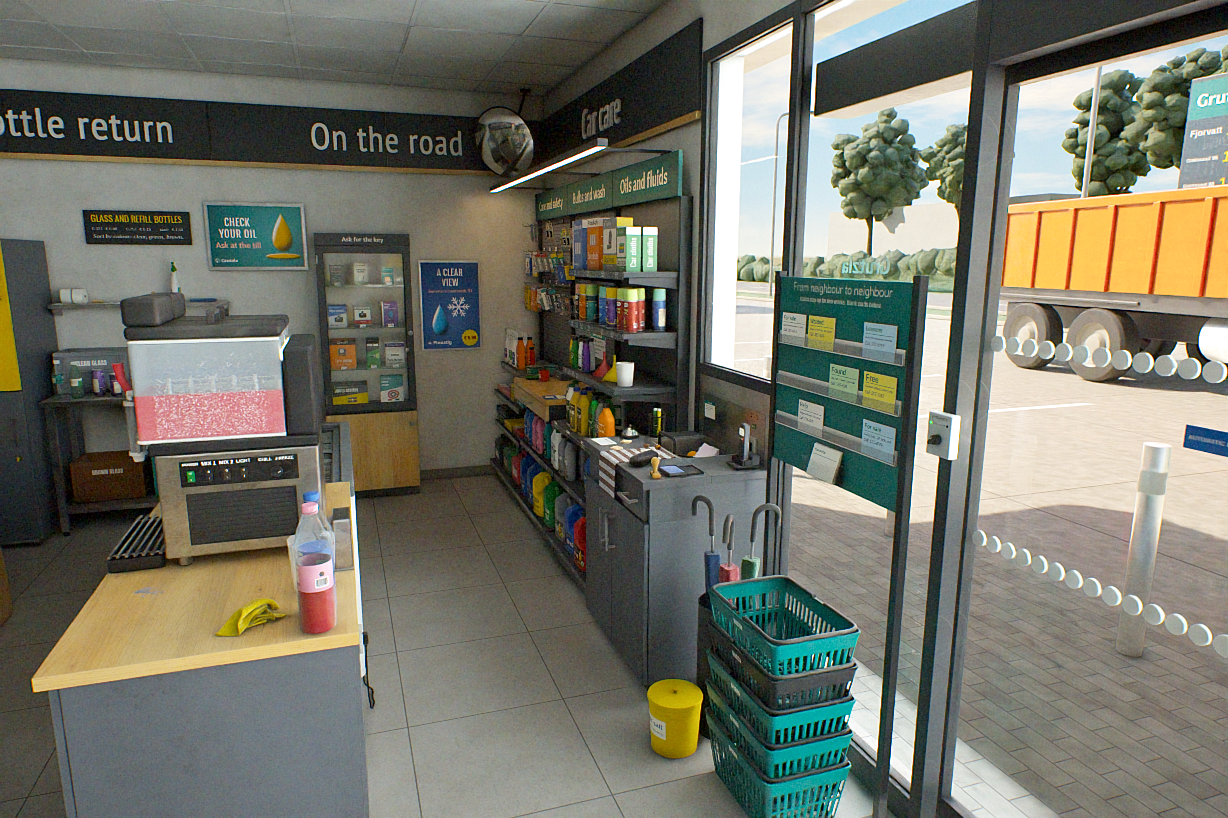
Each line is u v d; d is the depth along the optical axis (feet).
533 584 13.808
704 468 10.002
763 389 10.113
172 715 5.459
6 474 15.044
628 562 10.132
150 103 16.779
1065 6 5.687
